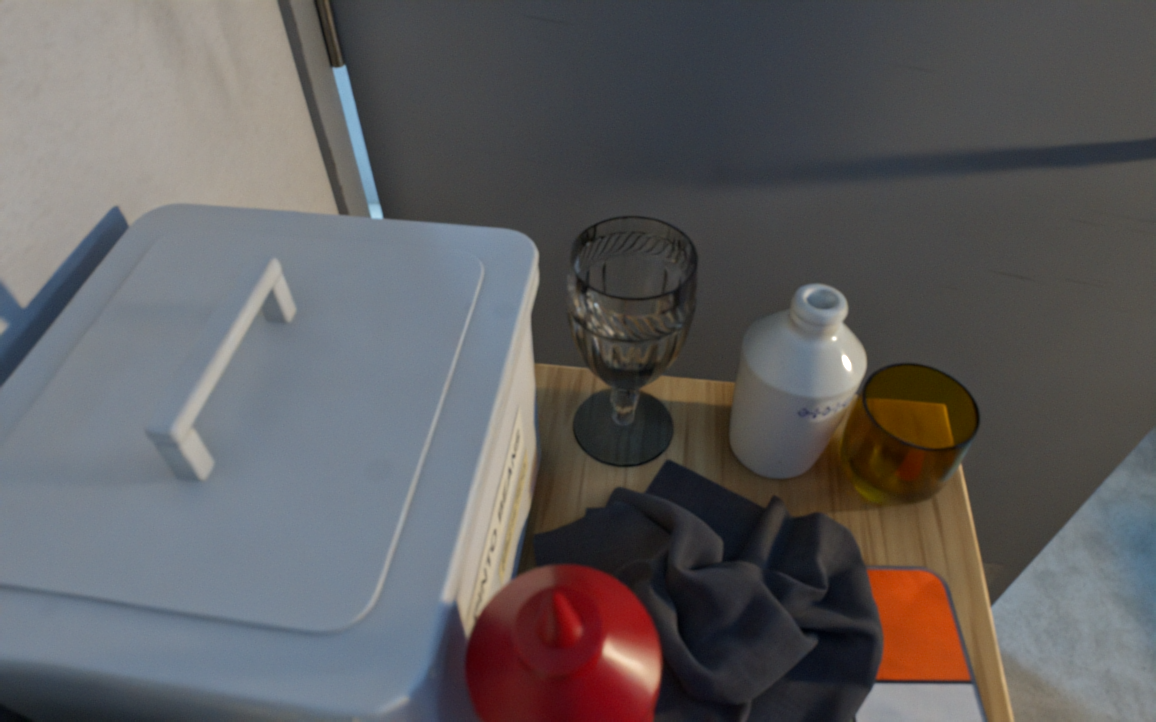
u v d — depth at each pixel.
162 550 0.322
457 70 0.736
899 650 0.497
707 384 0.650
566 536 0.546
